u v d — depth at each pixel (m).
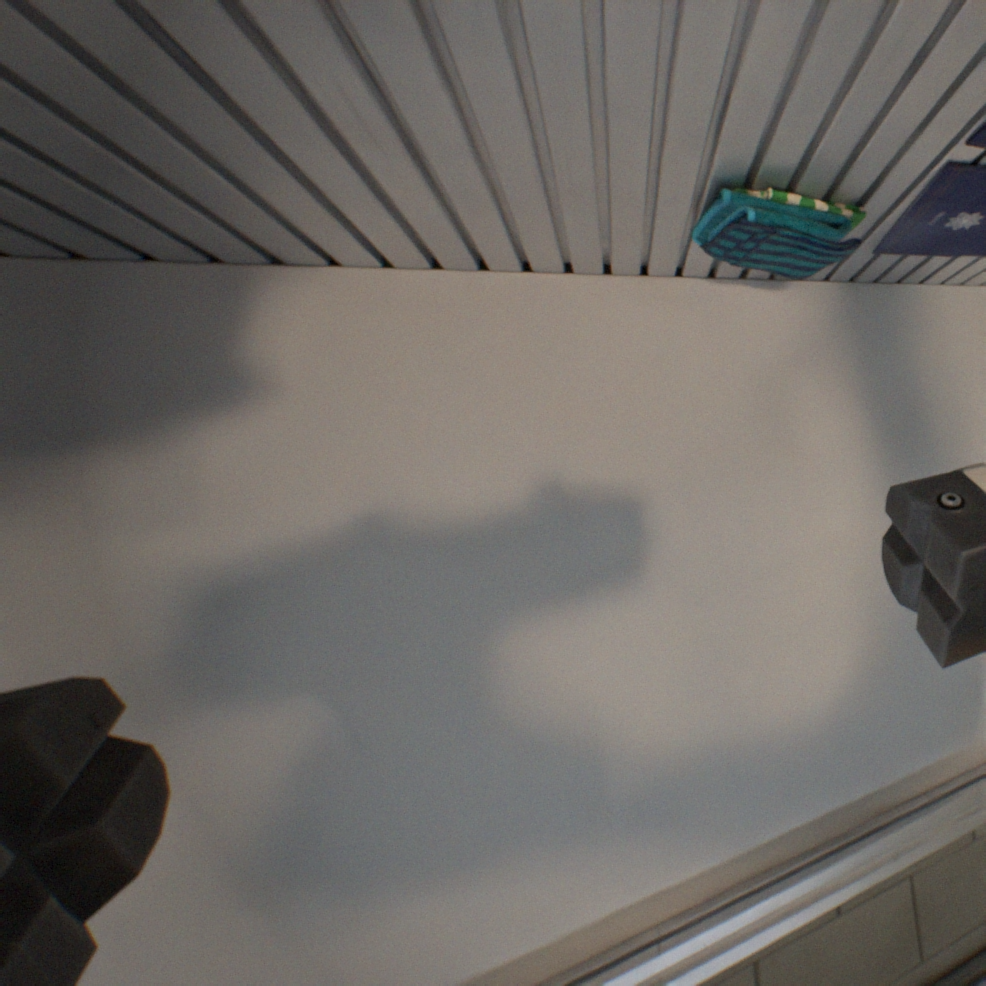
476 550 0.514
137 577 0.418
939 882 1.471
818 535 0.667
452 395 0.528
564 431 0.565
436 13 0.271
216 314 0.464
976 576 0.062
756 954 1.254
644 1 0.281
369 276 0.516
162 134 0.322
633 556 0.572
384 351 0.511
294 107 0.316
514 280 0.570
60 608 0.399
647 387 0.610
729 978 1.224
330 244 0.467
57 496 0.408
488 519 0.522
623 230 0.517
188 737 0.414
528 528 0.535
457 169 0.393
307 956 0.421
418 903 0.453
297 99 0.313
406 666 0.477
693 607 0.589
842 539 0.680
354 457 0.487
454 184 0.410
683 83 0.342
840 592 0.666
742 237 0.509
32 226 0.387
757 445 0.653
